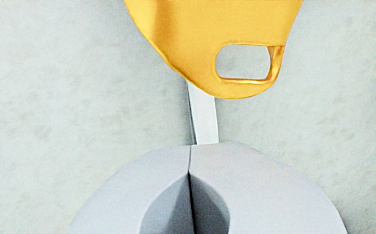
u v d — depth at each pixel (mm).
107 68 272
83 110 280
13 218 300
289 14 256
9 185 289
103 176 305
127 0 239
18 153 281
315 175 357
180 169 204
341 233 164
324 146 346
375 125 350
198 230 209
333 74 319
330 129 340
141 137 299
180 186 200
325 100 327
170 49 246
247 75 300
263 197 180
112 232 172
